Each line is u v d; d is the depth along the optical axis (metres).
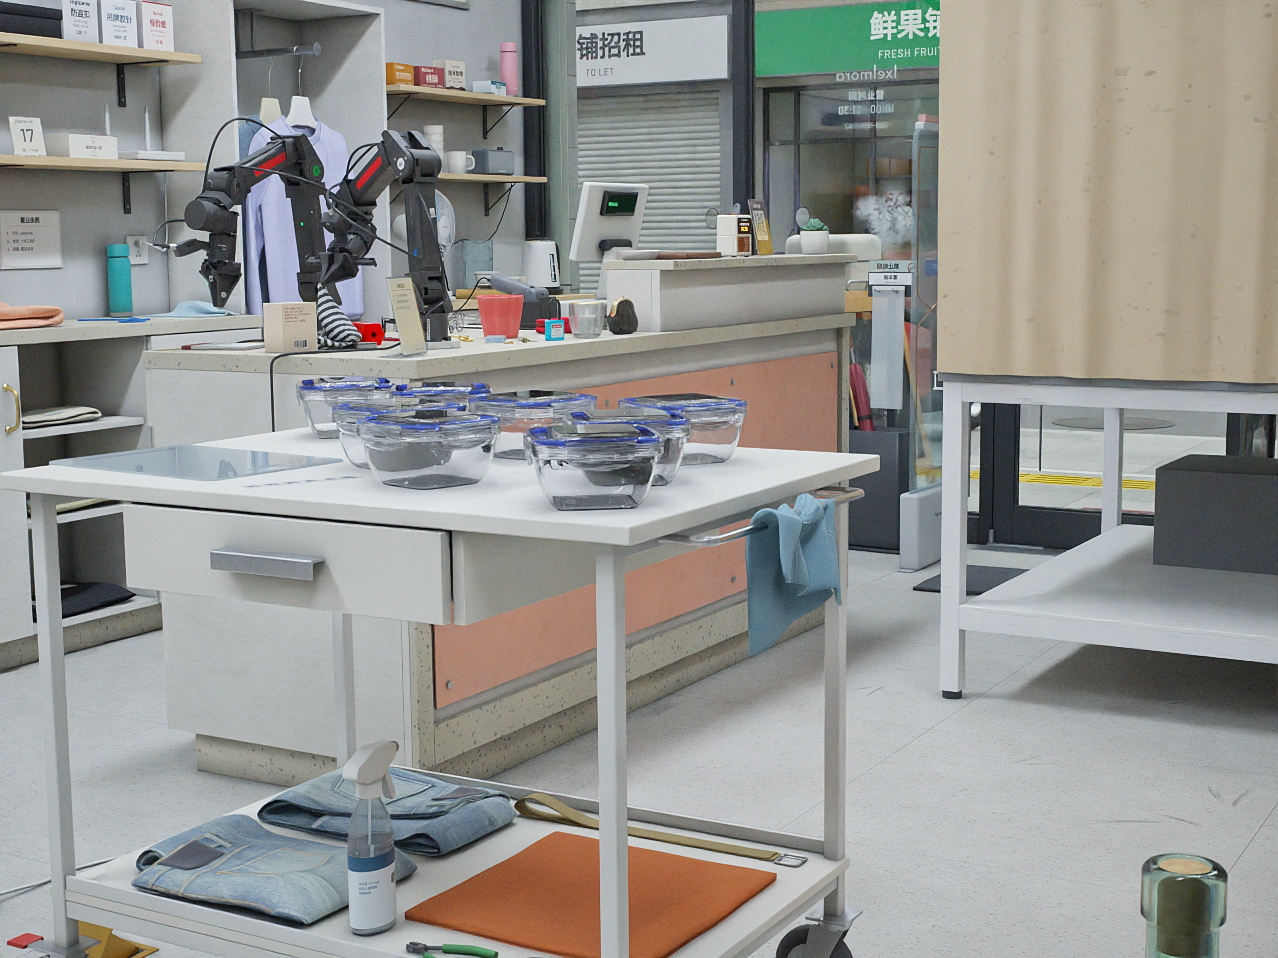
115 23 5.209
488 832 2.701
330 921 2.376
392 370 3.439
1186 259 3.943
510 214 7.255
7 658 4.783
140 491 2.295
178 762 3.919
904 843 3.353
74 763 3.919
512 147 7.239
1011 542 6.479
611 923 2.043
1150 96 3.937
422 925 2.359
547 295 4.513
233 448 2.691
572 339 4.026
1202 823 3.449
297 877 2.404
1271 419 6.008
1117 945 2.866
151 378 3.759
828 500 2.301
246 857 2.539
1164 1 3.897
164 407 3.749
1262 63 3.809
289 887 2.382
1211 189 3.905
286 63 6.050
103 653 4.958
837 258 5.062
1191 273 3.942
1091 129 4.003
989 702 4.350
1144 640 4.119
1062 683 4.526
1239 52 3.837
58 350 5.244
